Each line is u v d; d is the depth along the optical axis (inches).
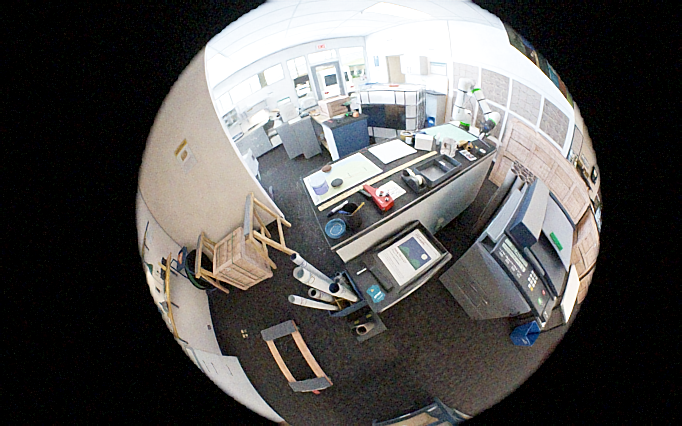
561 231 11.73
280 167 118.07
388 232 34.85
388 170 37.79
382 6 26.27
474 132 54.46
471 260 29.04
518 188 29.80
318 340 41.12
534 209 15.87
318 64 116.53
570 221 11.08
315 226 74.38
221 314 42.36
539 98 26.10
